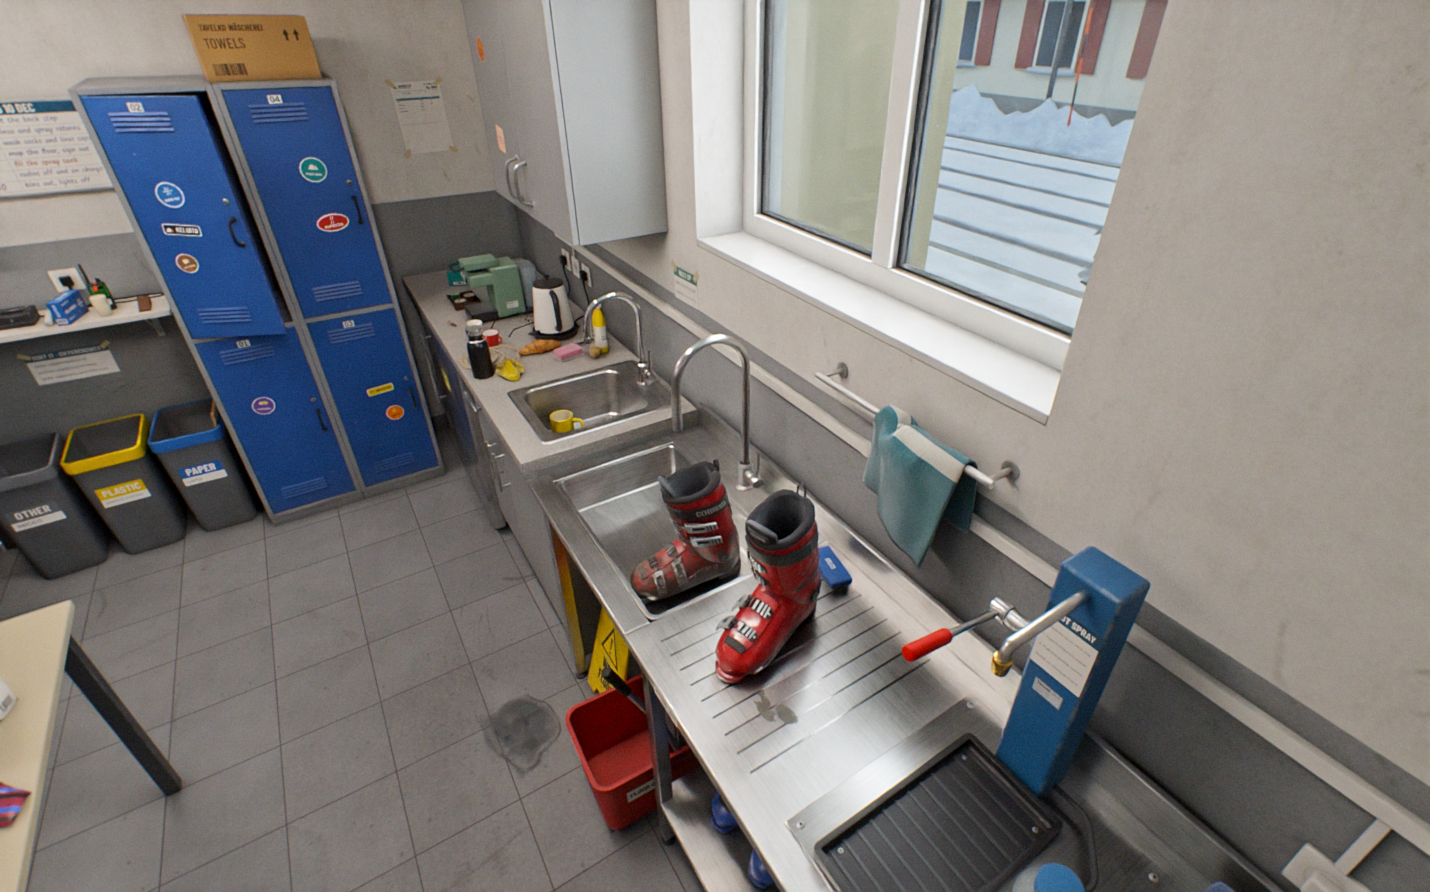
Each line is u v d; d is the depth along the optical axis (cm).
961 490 130.9
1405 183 69.1
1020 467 121.3
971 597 142.0
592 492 206.3
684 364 164.3
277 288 305.9
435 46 299.9
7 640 161.7
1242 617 95.6
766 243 193.8
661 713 163.3
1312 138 74.2
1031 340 130.3
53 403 282.3
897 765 124.4
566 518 184.1
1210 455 93.0
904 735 130.3
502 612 268.2
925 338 139.1
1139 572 107.3
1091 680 101.5
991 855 110.8
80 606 268.2
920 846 111.9
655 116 192.5
